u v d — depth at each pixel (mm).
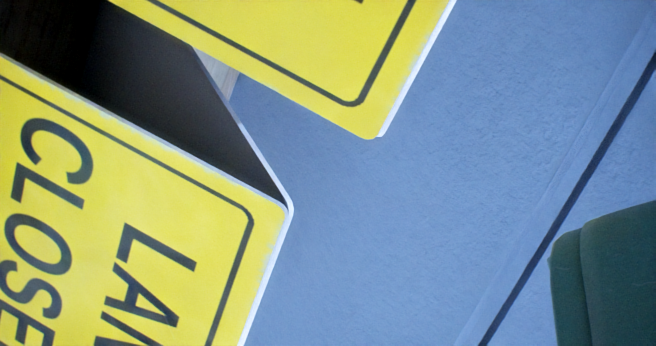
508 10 434
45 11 431
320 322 540
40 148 389
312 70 357
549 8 424
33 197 402
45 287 422
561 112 434
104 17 442
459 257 482
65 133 381
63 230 403
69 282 415
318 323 541
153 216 382
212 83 386
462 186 470
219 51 367
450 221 479
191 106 398
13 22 426
